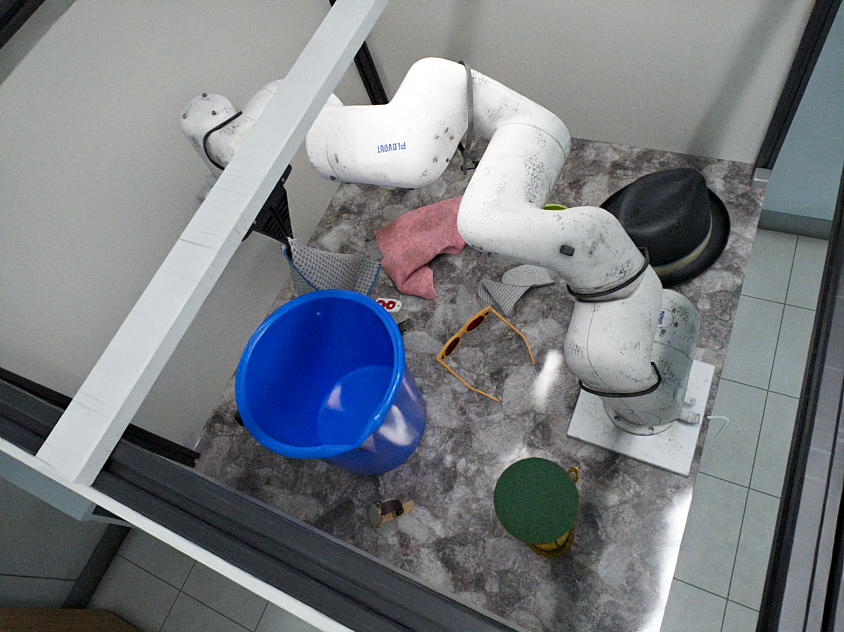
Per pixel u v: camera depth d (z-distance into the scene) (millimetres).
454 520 994
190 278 380
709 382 983
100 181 857
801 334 1783
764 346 1793
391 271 1220
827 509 258
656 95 1121
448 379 1115
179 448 1105
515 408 1058
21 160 752
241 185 408
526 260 596
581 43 1087
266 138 425
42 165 777
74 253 849
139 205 926
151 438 1035
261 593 293
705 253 1106
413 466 1054
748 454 1667
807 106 1514
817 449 264
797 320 1805
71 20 763
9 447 372
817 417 270
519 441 1029
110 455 351
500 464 1019
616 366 631
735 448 1682
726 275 1078
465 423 1067
